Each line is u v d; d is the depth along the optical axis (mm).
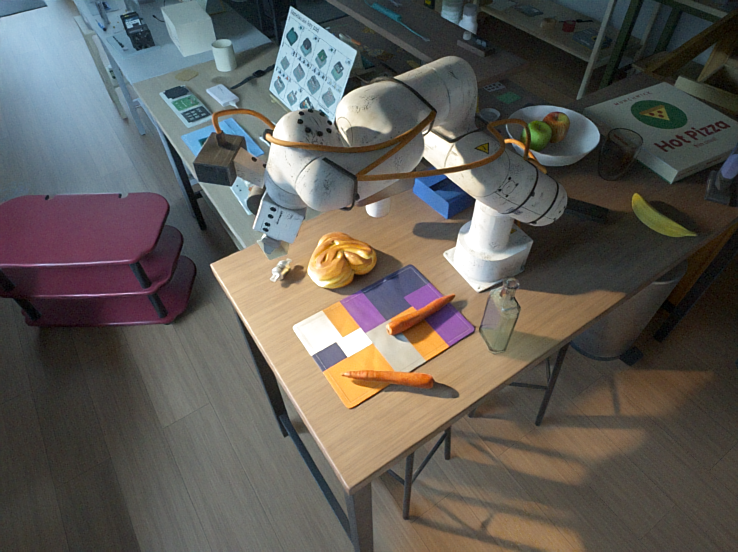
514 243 996
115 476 1668
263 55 2018
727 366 1915
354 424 827
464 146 660
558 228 1130
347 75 1463
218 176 601
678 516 1562
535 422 1764
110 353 1991
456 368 895
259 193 638
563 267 1051
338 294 1011
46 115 3188
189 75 1909
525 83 3373
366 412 841
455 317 966
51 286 1894
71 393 1875
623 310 1693
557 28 3350
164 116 1723
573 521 1558
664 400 1825
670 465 1668
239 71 1930
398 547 1517
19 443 1747
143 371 1935
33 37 3978
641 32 3253
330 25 2248
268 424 1785
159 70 1946
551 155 1188
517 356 909
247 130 1657
